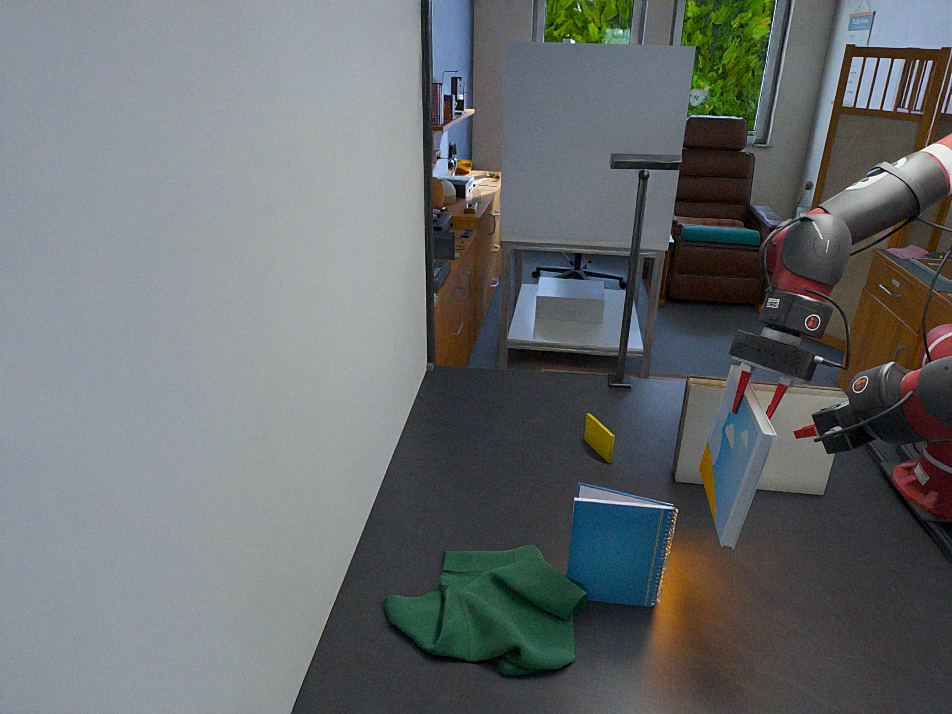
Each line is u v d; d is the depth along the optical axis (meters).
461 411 1.668
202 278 0.601
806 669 0.976
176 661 0.589
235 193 0.654
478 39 5.255
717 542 1.235
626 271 5.211
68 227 0.423
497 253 4.528
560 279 3.861
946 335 1.167
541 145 2.955
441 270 2.584
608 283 4.938
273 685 0.832
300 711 0.905
